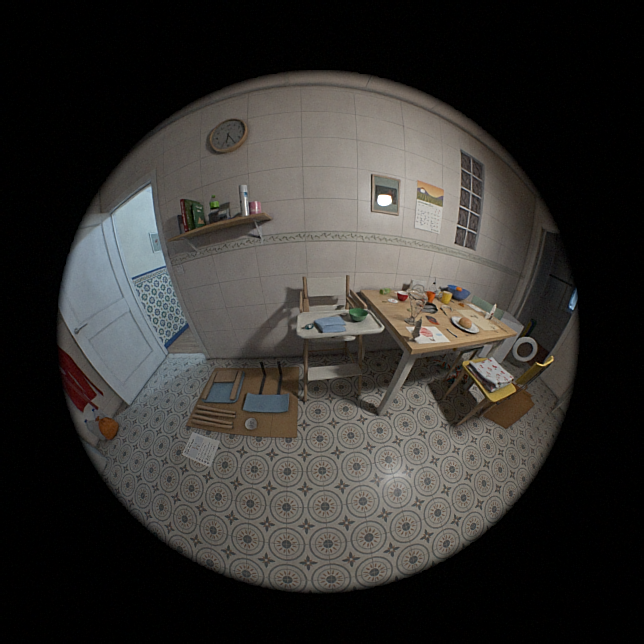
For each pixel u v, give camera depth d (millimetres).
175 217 765
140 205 906
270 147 604
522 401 520
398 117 424
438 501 444
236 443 856
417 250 1081
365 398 1189
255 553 280
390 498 544
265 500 563
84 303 449
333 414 1084
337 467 750
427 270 1182
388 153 638
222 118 372
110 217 514
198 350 1750
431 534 288
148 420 827
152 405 968
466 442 698
